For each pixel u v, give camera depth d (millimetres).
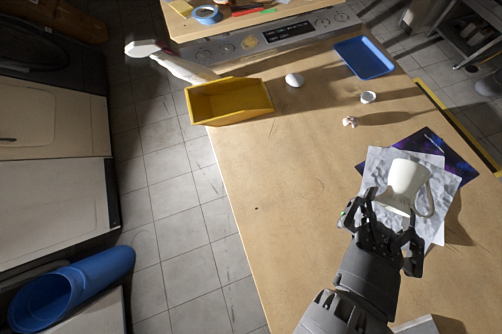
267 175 547
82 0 2049
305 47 734
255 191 530
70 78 1369
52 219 952
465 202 517
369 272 197
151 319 1030
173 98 1568
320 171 551
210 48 674
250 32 703
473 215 504
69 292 984
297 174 548
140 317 1033
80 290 886
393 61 706
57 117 1195
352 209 267
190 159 1370
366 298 177
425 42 1795
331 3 810
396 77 678
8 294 1074
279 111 627
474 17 1686
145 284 1089
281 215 506
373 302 175
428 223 494
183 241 1171
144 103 1551
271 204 517
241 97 642
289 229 493
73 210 1034
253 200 521
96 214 1110
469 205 514
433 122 609
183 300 1061
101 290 1079
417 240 269
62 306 923
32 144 1019
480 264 463
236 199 522
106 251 1086
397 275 204
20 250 826
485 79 1478
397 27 1873
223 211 1236
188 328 1015
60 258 1135
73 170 1121
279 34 697
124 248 1134
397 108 630
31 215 901
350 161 562
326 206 514
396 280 199
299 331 162
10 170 917
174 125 1474
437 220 495
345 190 530
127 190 1289
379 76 680
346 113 623
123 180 1315
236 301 1058
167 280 1096
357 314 161
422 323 411
